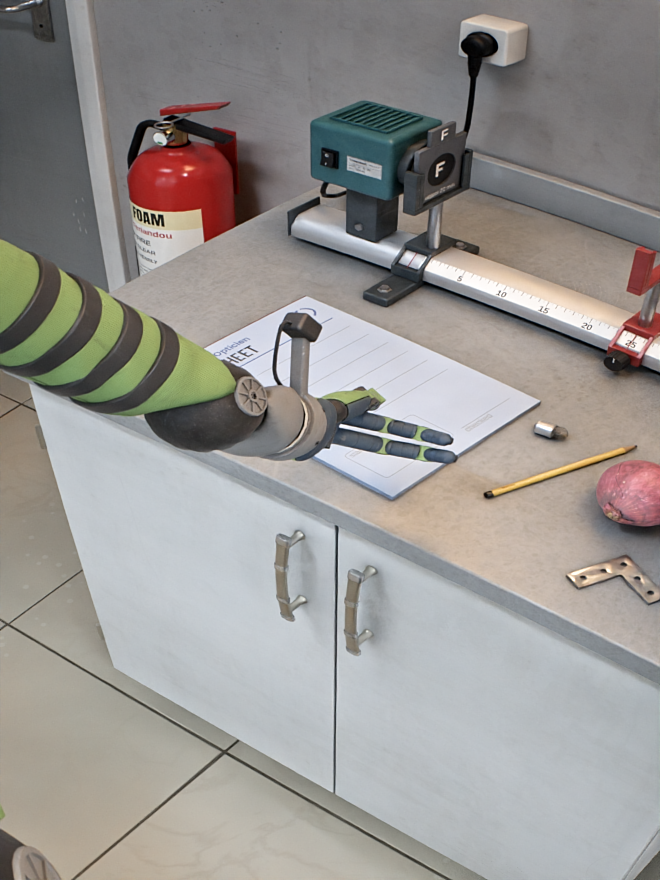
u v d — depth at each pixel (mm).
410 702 1374
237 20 1408
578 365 1222
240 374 798
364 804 1721
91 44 1577
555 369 1217
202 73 1538
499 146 1383
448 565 1066
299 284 1304
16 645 2025
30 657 2010
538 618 1049
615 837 1343
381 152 1126
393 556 1146
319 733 1606
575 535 1081
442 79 1330
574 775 1284
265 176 1670
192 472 1240
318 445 907
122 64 1602
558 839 1436
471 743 1367
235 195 1744
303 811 1845
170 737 1921
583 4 1117
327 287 1300
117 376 714
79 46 1592
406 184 1144
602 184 1346
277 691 1575
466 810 1527
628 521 1052
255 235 1367
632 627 1021
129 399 734
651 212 1317
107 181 1861
